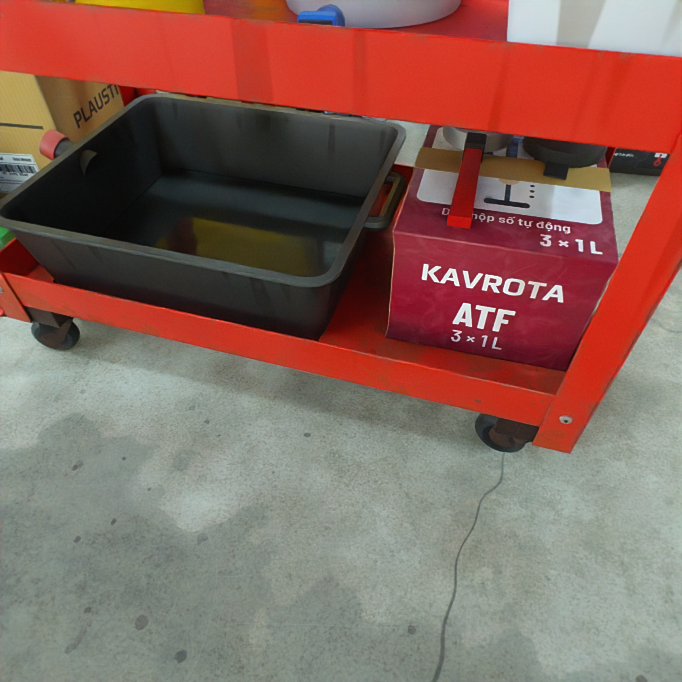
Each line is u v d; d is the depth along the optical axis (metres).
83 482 0.626
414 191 0.549
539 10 0.312
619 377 0.722
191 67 0.369
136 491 0.617
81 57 0.389
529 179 0.561
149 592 0.541
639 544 0.568
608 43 0.315
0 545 0.576
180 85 0.381
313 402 0.700
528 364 0.583
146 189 0.822
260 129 0.785
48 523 0.592
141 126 0.798
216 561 0.562
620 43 0.313
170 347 0.770
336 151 0.770
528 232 0.498
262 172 0.826
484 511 0.595
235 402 0.702
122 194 0.776
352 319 0.637
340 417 0.684
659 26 0.301
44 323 0.683
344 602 0.533
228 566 0.558
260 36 0.340
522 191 0.546
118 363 0.751
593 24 0.309
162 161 0.849
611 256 0.473
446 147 0.611
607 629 0.513
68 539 0.580
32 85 0.742
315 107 0.363
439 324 0.576
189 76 0.374
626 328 0.413
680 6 0.291
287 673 0.491
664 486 0.613
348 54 0.331
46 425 0.681
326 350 0.548
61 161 0.672
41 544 0.576
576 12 0.307
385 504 0.603
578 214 0.517
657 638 0.507
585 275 0.484
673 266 0.364
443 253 0.508
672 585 0.540
